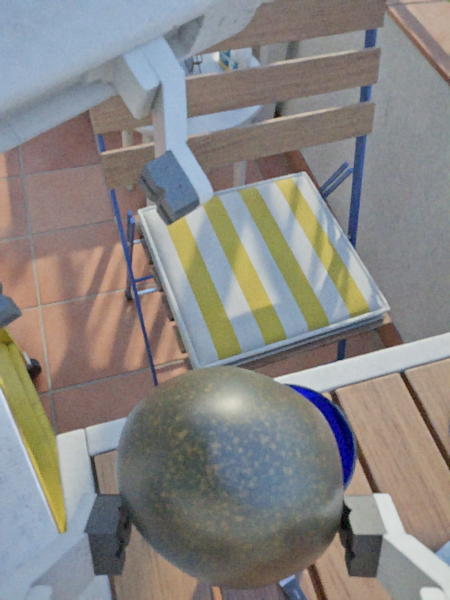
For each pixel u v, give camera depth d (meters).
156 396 0.129
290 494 0.116
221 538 0.114
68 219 1.438
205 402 0.120
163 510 0.117
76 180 1.522
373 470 0.395
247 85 0.669
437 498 0.387
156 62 0.137
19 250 1.367
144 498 0.120
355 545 0.136
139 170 0.679
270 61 1.436
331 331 0.775
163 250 0.800
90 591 0.337
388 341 1.266
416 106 0.979
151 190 0.148
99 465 0.381
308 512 0.119
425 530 0.373
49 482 0.848
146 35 0.132
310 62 0.683
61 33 0.122
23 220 1.424
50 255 1.366
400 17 0.971
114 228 1.433
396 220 1.128
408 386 0.444
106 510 0.144
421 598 0.116
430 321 1.086
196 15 0.139
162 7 0.131
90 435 0.393
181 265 0.785
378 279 1.260
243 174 1.257
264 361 0.747
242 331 0.731
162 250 0.801
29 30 0.120
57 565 0.127
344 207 1.352
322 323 0.754
